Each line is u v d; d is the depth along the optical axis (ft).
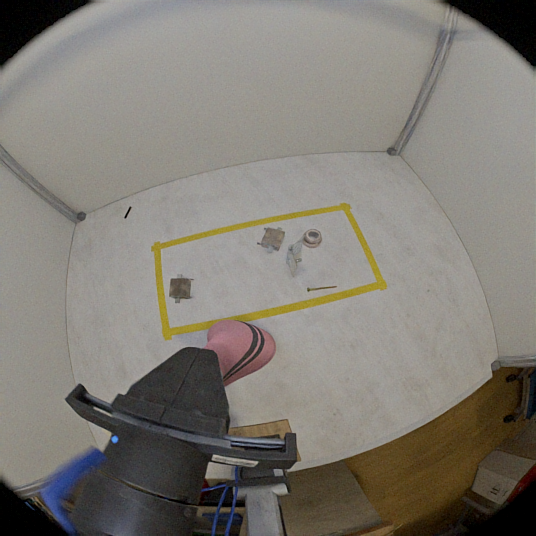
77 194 1.705
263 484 0.673
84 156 1.313
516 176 0.782
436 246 1.745
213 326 1.326
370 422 1.252
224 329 0.853
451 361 1.360
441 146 1.490
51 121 0.747
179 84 1.026
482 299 1.527
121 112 1.075
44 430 0.664
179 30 0.502
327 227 1.833
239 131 1.700
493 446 2.146
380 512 2.008
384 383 1.363
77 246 1.900
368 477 2.749
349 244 1.771
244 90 1.242
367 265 1.701
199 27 0.522
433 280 1.629
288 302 1.622
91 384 1.383
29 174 1.059
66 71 0.388
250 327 1.053
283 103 1.446
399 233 1.799
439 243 1.755
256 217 1.890
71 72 0.431
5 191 0.817
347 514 1.081
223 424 0.307
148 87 0.950
